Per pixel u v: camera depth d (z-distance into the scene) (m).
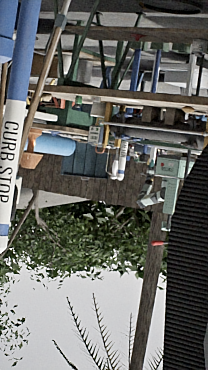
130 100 4.287
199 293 0.198
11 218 2.672
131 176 13.875
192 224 0.199
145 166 13.719
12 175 1.807
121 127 4.573
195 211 0.199
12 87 1.794
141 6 4.465
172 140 4.435
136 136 4.580
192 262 0.199
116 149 8.204
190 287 0.200
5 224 1.812
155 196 6.515
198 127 4.294
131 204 13.847
